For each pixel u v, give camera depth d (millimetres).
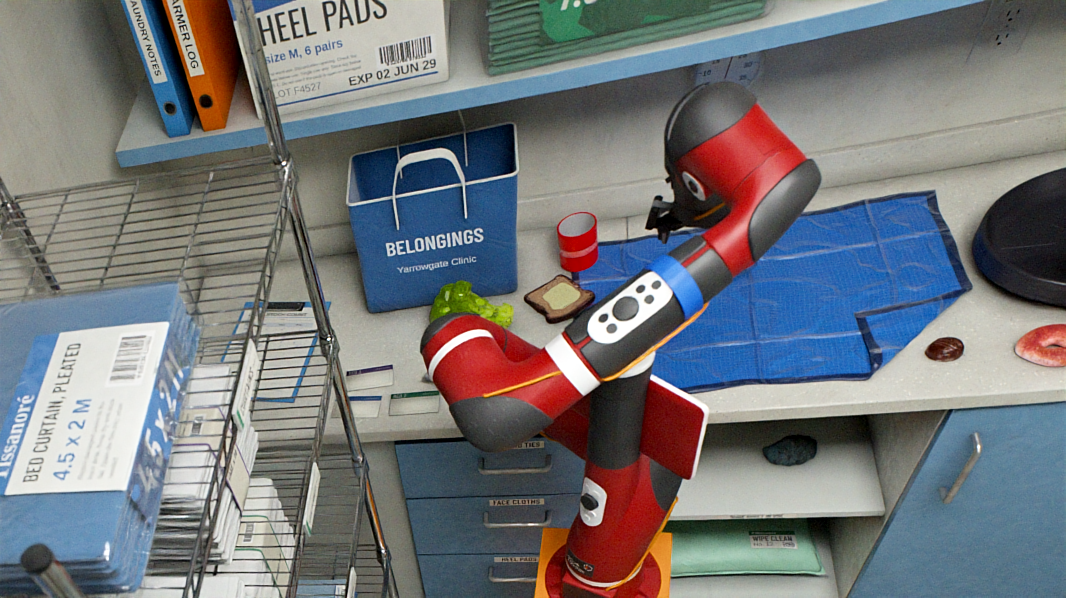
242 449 1430
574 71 1570
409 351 2059
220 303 2340
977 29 1709
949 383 1644
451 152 1790
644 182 2014
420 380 2003
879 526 2008
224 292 2358
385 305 2125
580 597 1747
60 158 1751
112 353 1072
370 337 2119
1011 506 1850
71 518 954
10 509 985
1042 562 1975
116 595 1910
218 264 1248
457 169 1799
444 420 1924
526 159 2031
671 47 1520
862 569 2116
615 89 1877
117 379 1045
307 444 2039
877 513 1984
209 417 1324
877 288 1791
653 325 1165
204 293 2380
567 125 1953
